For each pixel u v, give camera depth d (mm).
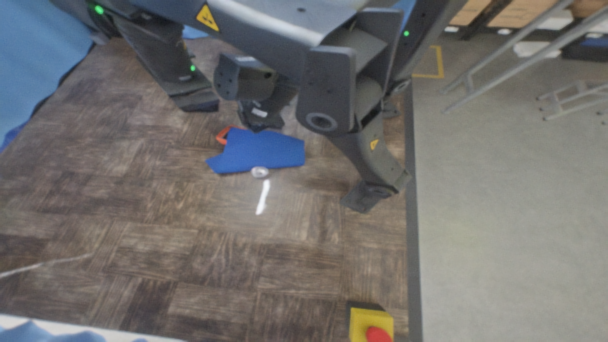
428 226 1178
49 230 466
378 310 368
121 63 688
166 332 385
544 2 1475
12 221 476
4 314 401
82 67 684
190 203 486
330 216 467
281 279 417
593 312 998
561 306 1010
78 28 689
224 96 266
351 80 132
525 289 1042
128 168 527
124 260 437
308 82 146
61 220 475
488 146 1383
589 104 1236
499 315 1000
